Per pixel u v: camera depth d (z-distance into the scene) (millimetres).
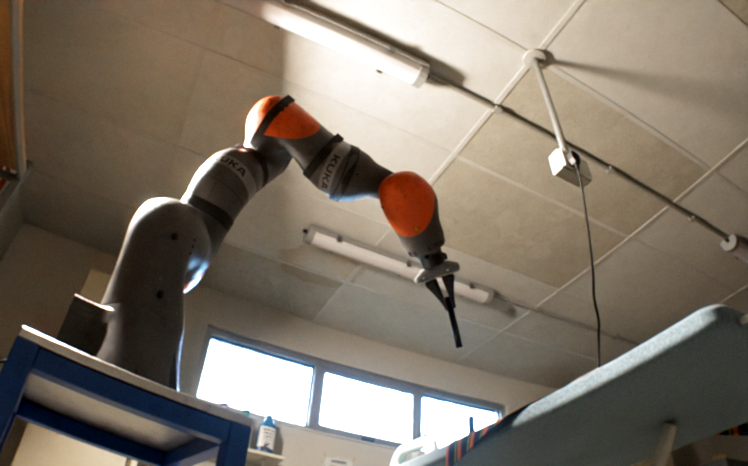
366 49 1891
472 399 3810
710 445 4684
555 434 719
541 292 3123
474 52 1951
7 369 574
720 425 696
